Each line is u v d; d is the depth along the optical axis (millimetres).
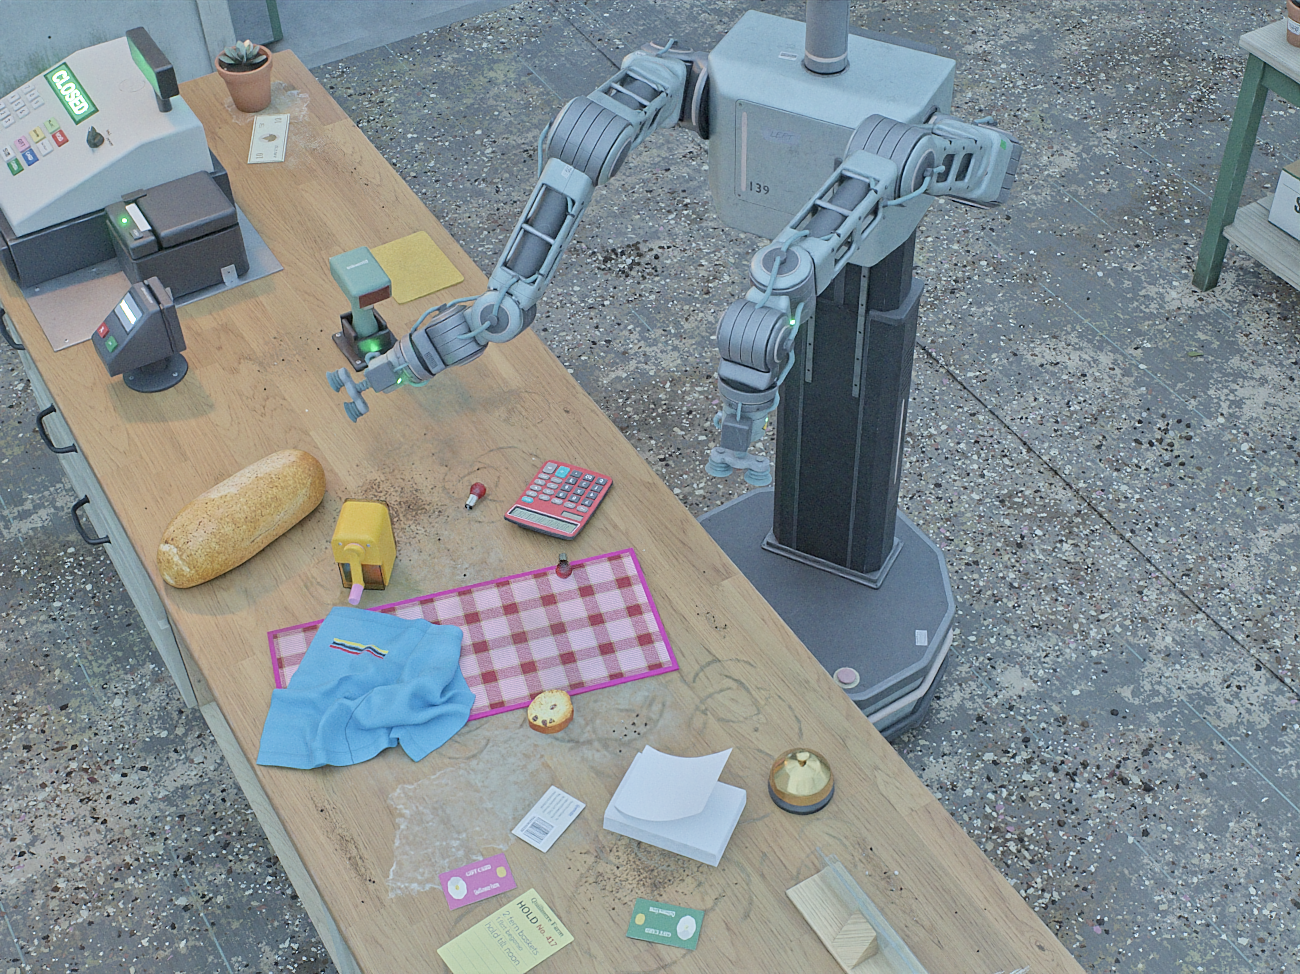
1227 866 3206
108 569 3759
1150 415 4049
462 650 2425
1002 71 5071
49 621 3659
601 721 2342
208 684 2403
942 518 3830
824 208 2049
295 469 2569
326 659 2408
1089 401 4085
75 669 3568
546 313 4337
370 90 5048
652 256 4490
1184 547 3757
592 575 2519
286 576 2532
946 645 3355
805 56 2466
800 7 5335
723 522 3479
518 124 4917
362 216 3134
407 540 2578
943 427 4031
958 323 4286
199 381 2830
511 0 5387
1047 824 3275
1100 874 3198
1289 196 4132
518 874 2178
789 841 2206
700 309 4339
